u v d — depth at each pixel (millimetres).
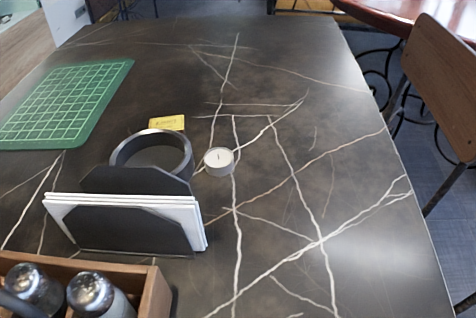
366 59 2215
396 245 306
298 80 553
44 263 237
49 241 320
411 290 269
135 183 302
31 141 451
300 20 788
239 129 454
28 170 406
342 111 481
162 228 270
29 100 546
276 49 653
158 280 237
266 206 351
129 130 463
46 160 420
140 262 303
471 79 479
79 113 500
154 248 297
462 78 504
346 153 411
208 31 744
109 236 286
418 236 312
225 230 330
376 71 1470
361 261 296
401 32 810
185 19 822
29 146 442
